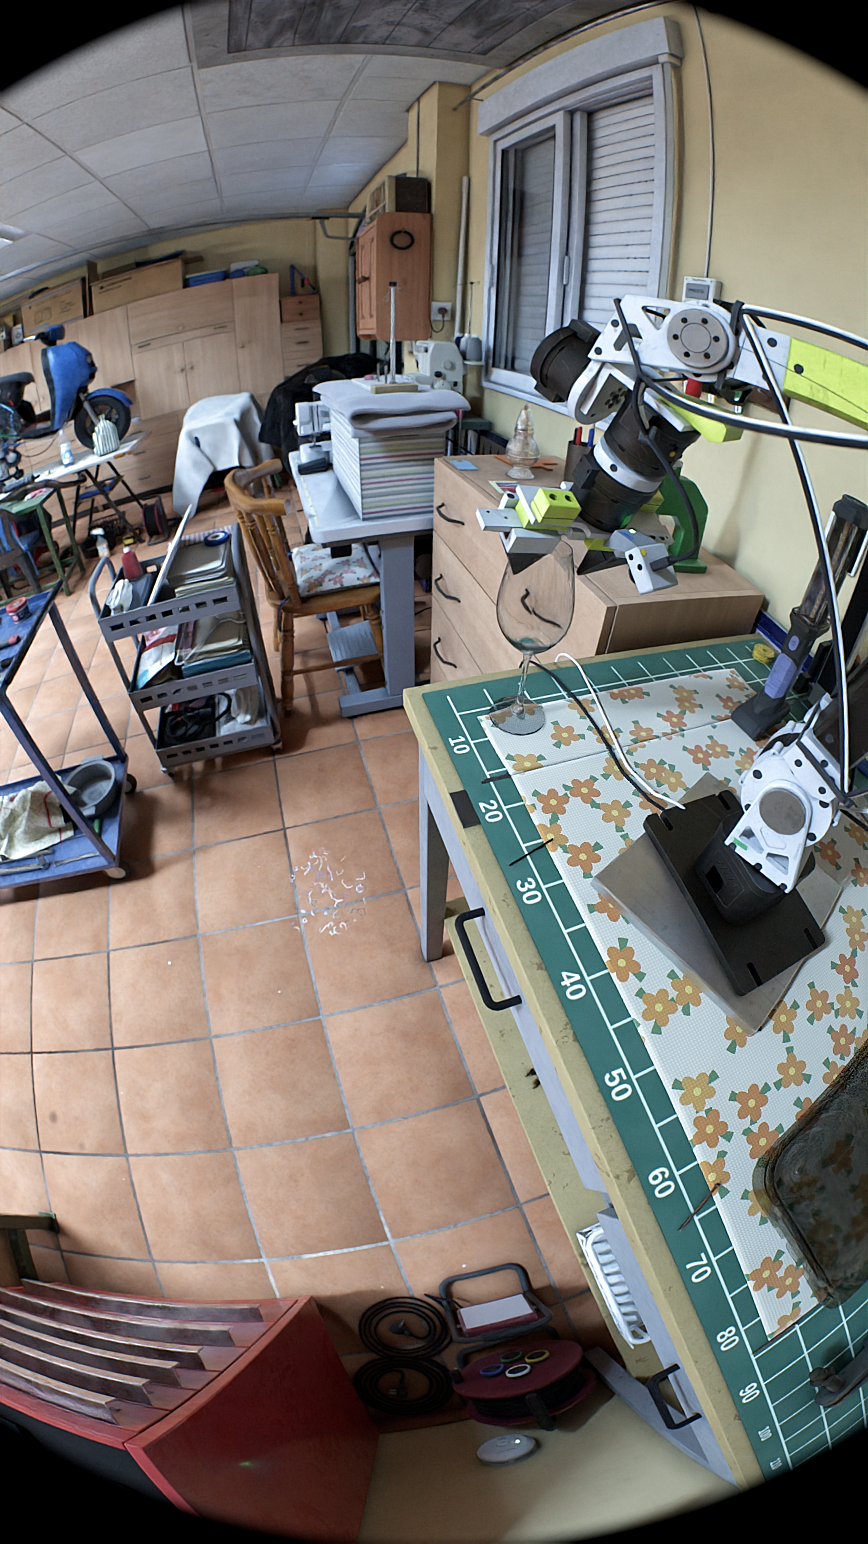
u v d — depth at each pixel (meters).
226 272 2.800
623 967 0.419
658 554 0.361
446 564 1.357
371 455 1.226
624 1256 0.304
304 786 1.685
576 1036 0.380
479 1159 0.939
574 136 0.582
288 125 0.894
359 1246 0.775
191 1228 0.746
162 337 2.911
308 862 1.489
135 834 1.523
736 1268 0.210
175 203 1.591
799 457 0.209
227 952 1.279
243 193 1.759
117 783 1.507
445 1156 0.944
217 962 1.256
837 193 0.207
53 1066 0.967
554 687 0.679
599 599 0.719
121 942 1.262
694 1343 0.163
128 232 1.840
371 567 1.706
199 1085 1.018
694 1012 0.385
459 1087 1.065
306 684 2.041
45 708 1.948
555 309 1.070
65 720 1.892
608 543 0.384
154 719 1.896
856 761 0.276
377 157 1.461
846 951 0.407
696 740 0.617
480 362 1.466
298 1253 0.745
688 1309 0.193
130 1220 0.721
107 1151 0.841
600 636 0.746
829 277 0.359
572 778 0.570
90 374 2.356
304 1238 0.776
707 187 0.418
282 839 1.541
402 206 1.144
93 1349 0.172
